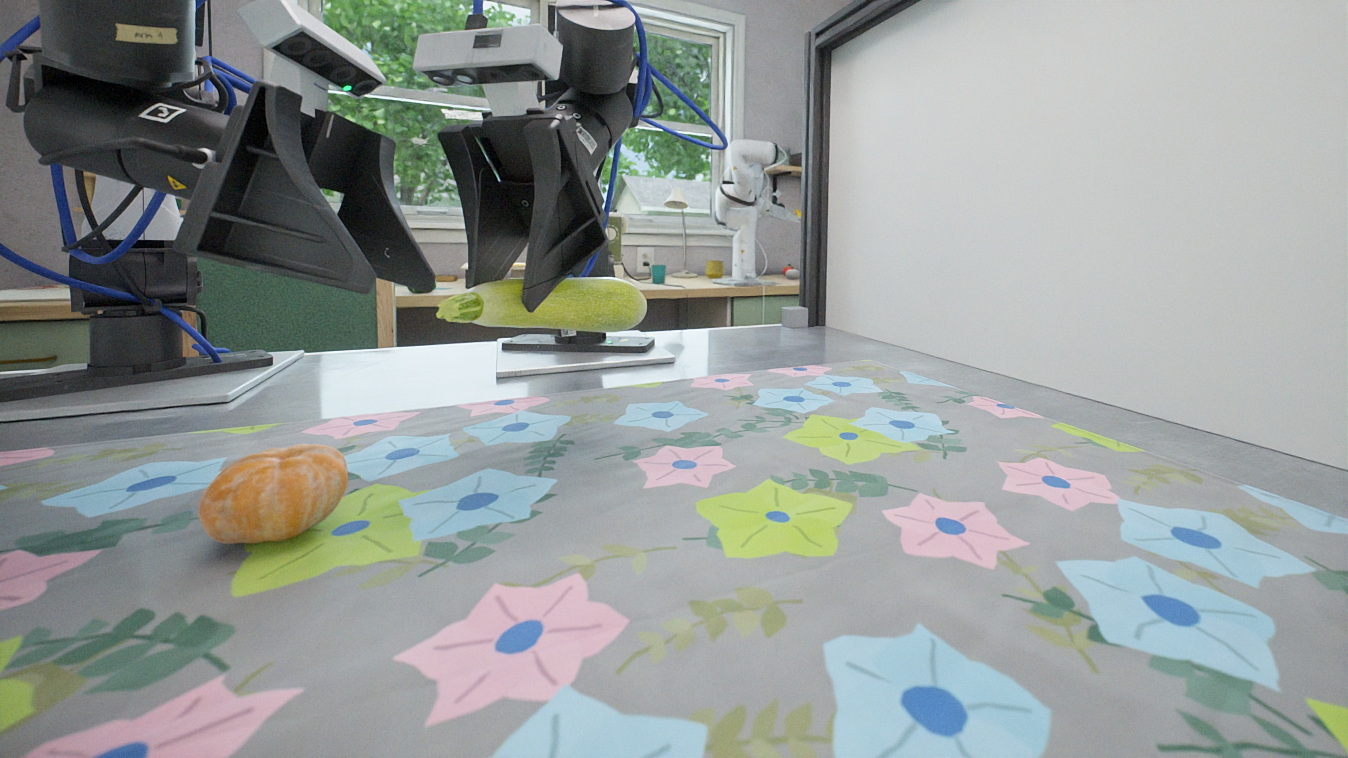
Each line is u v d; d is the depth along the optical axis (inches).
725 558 10.61
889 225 33.93
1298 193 16.50
